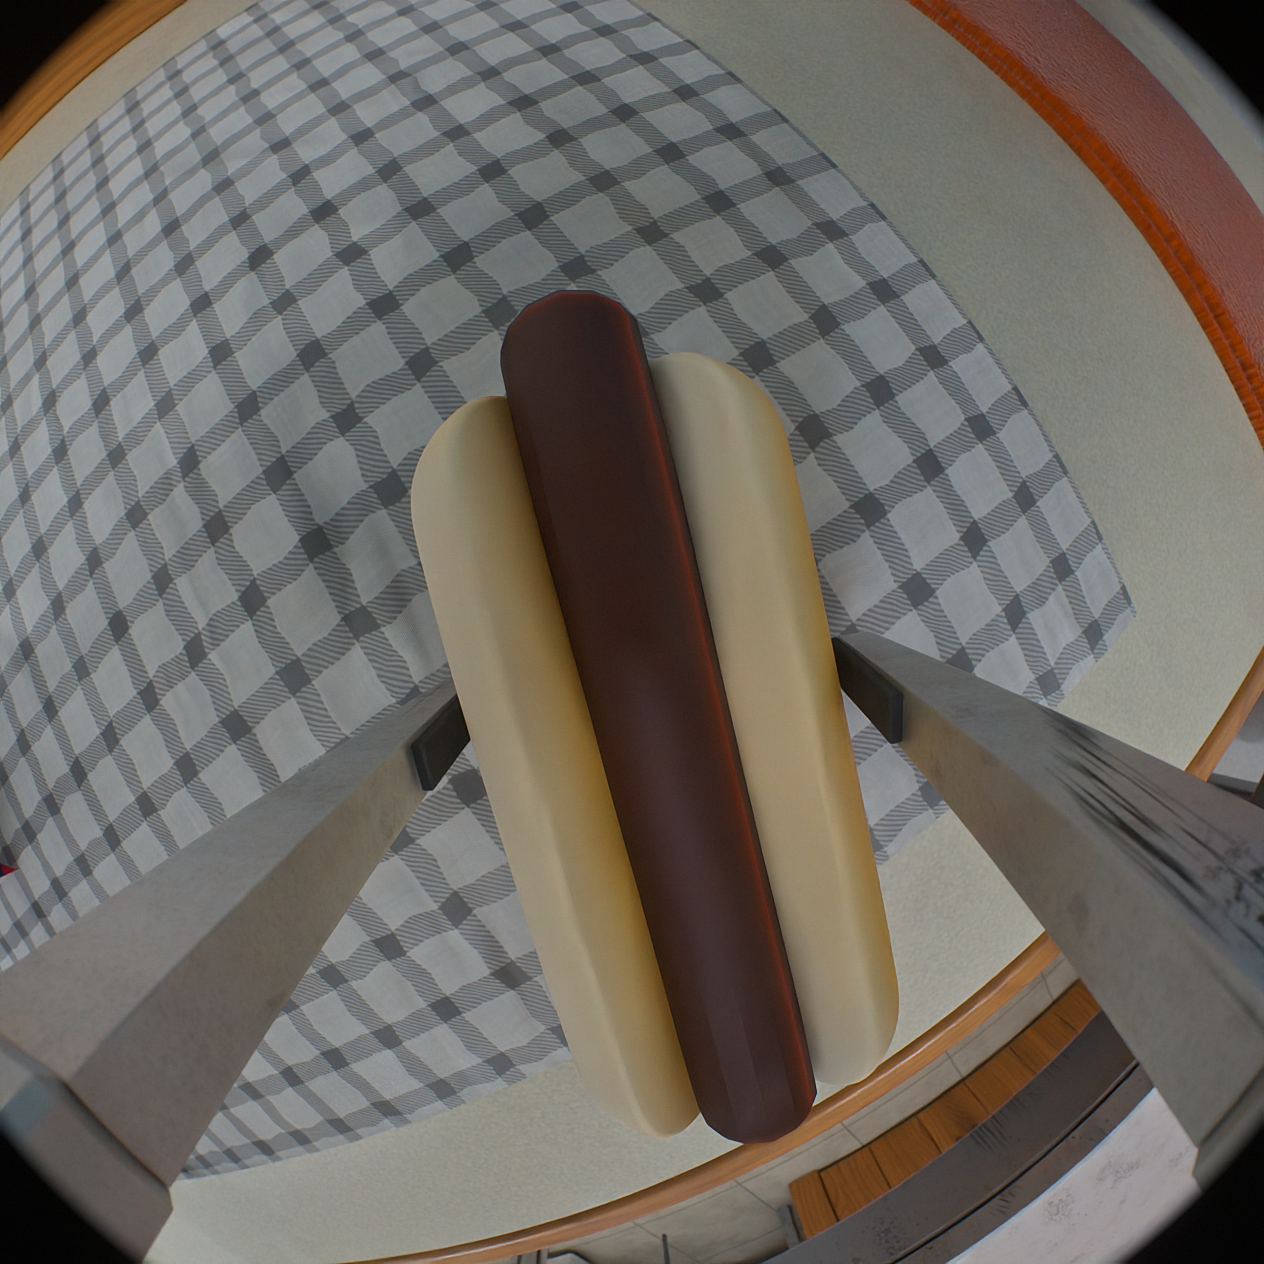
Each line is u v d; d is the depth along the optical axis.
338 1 0.121
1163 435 0.131
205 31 0.119
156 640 0.117
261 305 0.119
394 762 0.073
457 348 0.121
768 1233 0.976
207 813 0.117
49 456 0.115
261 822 0.054
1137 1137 0.111
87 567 0.116
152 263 0.117
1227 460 0.133
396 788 0.072
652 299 0.123
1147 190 0.121
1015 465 0.127
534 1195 0.119
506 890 0.120
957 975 0.125
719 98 0.125
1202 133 0.131
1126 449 0.130
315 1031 0.117
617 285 0.123
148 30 0.117
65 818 0.114
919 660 0.082
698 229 0.124
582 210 0.123
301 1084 0.116
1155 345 0.132
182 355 0.118
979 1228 0.114
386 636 0.120
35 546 0.115
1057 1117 0.137
